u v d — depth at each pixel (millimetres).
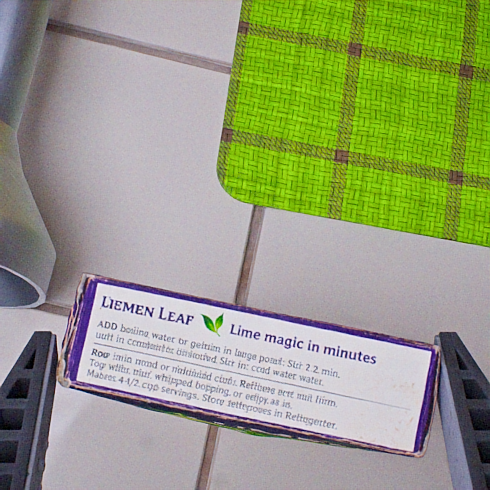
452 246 458
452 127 467
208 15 469
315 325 301
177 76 461
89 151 448
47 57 456
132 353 301
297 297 444
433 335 448
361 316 446
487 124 470
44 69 454
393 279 451
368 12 475
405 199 457
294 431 298
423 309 450
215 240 446
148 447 423
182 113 457
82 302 305
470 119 469
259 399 298
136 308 303
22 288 419
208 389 299
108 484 418
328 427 297
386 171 459
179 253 443
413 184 459
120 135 452
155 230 444
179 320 302
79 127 450
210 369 300
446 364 302
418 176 460
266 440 429
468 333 450
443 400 299
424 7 479
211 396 299
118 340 302
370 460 432
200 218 447
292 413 297
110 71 458
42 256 389
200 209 448
